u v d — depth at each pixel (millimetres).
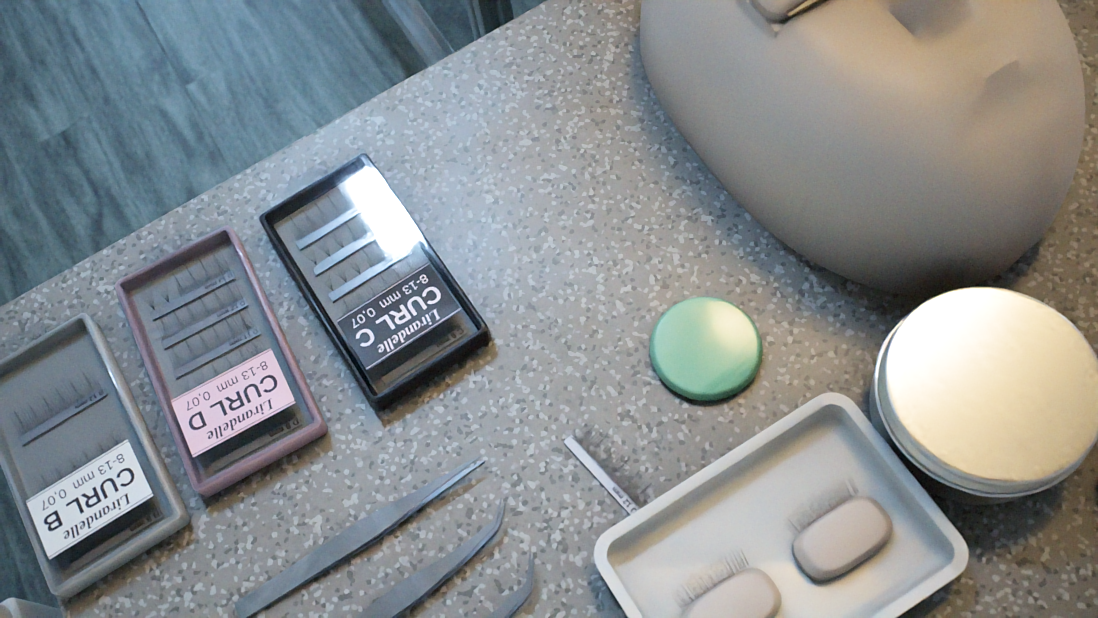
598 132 506
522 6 1531
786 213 451
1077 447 381
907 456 399
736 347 445
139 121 1529
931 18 387
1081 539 403
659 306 465
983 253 421
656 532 419
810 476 422
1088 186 464
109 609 438
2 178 1516
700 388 439
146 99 1544
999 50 382
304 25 1566
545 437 446
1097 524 405
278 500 449
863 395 437
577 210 490
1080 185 464
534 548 427
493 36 538
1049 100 389
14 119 1559
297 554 438
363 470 450
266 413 448
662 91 497
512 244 486
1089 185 464
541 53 530
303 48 1548
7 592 1257
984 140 386
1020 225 415
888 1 400
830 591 403
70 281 507
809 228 446
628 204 488
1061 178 409
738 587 398
